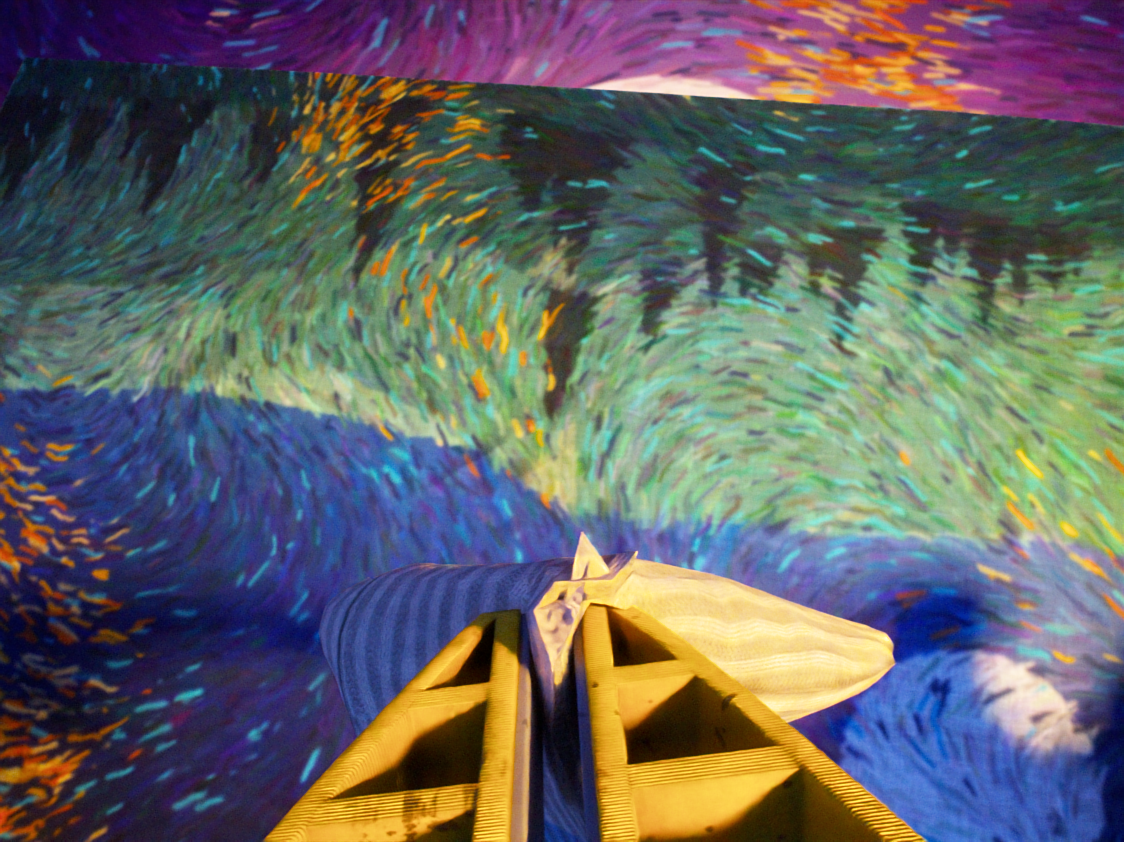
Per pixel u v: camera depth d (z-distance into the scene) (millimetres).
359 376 500
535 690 95
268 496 480
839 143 525
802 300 491
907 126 525
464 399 489
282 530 472
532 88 561
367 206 541
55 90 602
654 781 70
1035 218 495
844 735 410
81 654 458
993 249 491
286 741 433
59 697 451
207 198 555
